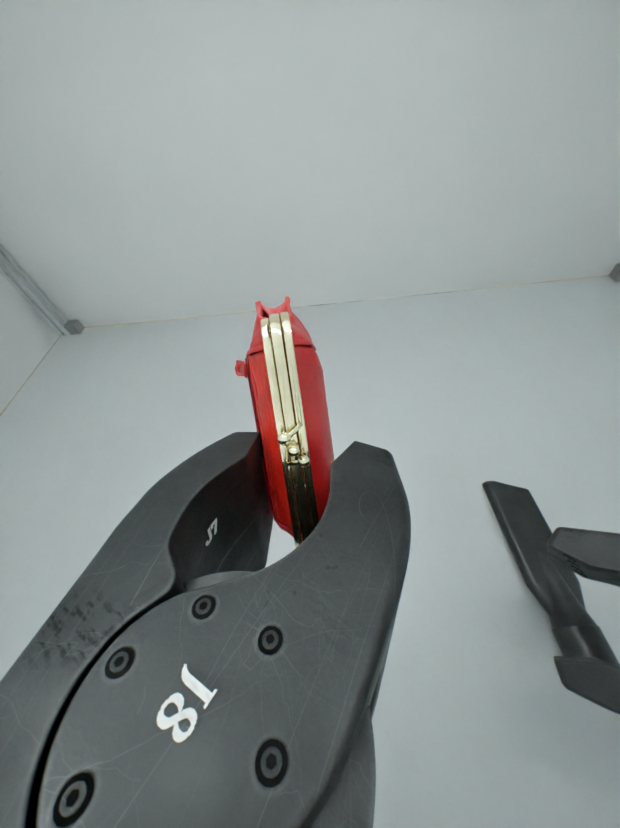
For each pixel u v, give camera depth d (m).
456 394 0.551
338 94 0.475
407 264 0.677
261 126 0.505
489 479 0.454
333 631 0.063
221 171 0.553
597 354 0.564
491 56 0.443
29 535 0.493
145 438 0.580
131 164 0.549
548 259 0.664
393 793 0.293
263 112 0.492
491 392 0.544
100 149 0.534
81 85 0.475
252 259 0.676
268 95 0.477
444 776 0.295
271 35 0.432
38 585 0.446
